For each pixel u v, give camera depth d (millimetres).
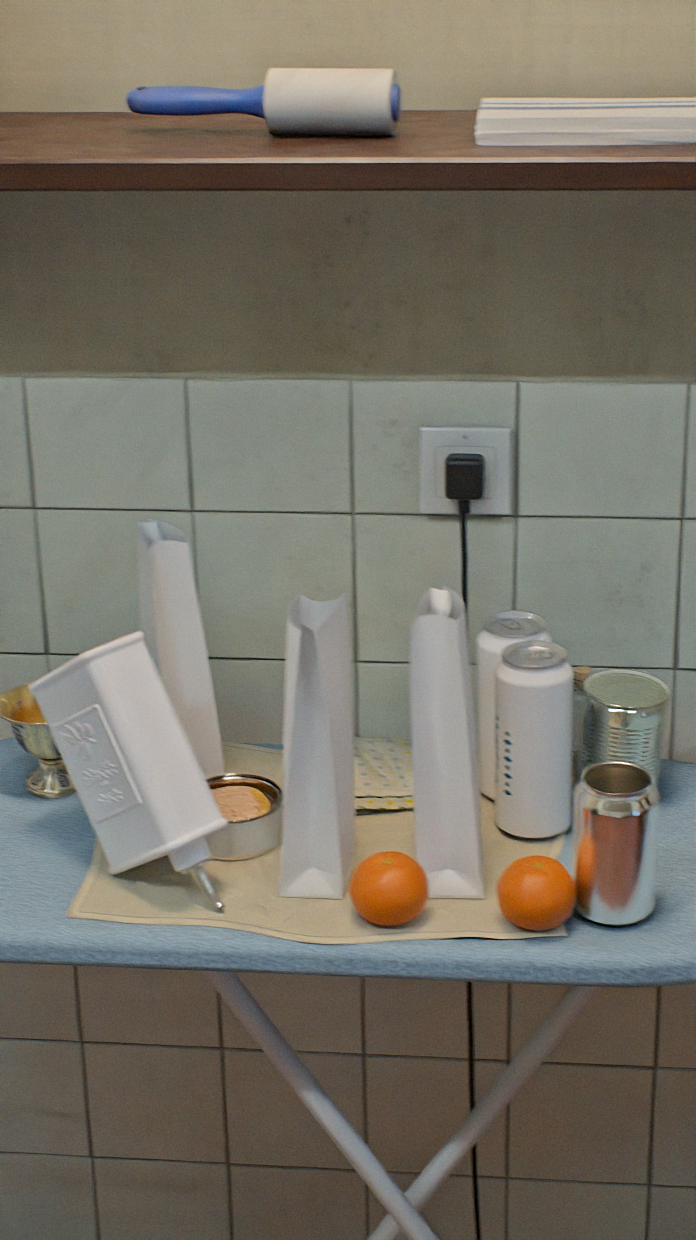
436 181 1500
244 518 1878
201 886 1622
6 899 1648
